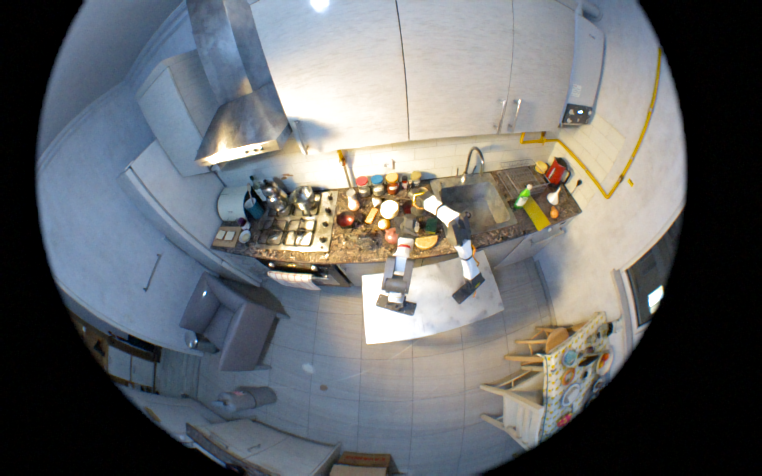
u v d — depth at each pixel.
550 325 0.715
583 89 0.474
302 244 1.121
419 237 1.031
